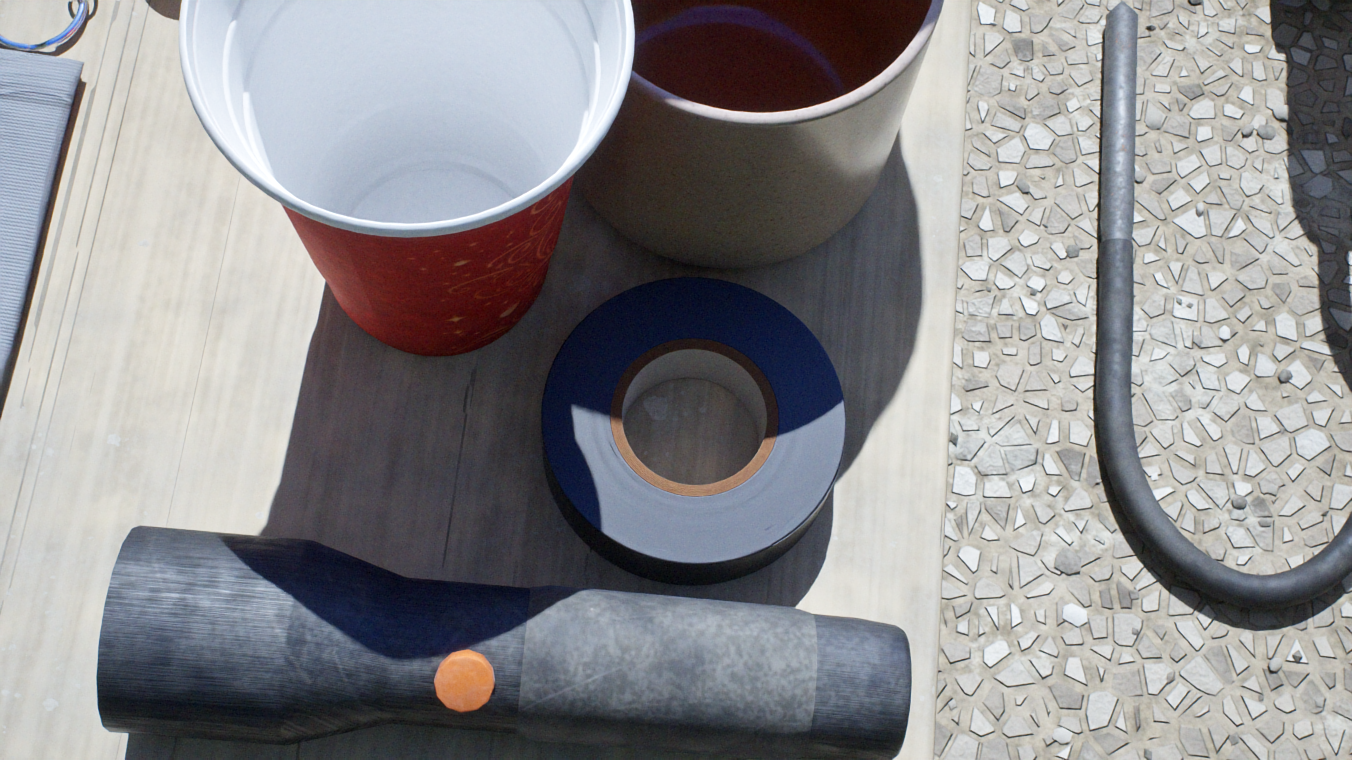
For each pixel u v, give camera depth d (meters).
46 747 0.383
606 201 0.411
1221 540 1.305
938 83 0.450
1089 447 1.324
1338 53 1.452
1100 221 1.379
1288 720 1.262
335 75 0.383
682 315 0.404
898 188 0.439
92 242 0.423
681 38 0.449
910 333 0.426
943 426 0.418
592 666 0.362
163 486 0.403
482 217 0.311
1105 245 1.361
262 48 0.350
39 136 0.426
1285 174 1.411
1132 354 1.336
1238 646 1.278
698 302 0.405
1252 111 1.429
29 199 0.421
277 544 0.369
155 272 0.421
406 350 0.415
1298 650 1.278
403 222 0.427
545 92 0.381
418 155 0.426
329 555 0.370
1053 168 1.403
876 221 0.436
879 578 0.405
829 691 0.366
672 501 0.388
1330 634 1.285
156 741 0.384
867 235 0.434
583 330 0.401
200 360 0.414
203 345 0.415
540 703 0.362
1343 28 1.460
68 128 0.433
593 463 0.390
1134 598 1.285
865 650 0.370
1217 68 1.441
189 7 0.320
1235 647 1.278
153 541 0.364
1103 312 1.343
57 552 0.397
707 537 0.386
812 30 0.449
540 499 0.407
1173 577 1.293
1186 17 1.456
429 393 0.414
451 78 0.398
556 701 0.362
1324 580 1.274
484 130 0.413
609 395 0.396
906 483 0.413
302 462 0.407
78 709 0.386
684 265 0.429
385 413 0.412
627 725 0.365
